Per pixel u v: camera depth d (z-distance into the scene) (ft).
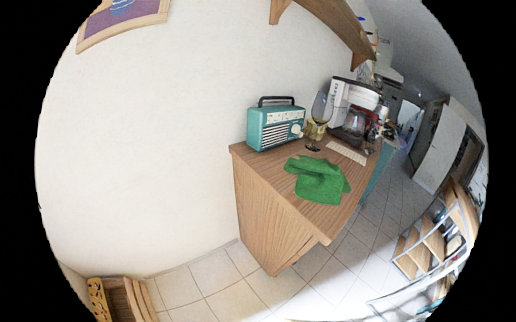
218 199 1.986
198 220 1.933
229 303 1.846
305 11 1.017
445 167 3.197
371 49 1.488
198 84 1.017
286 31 1.136
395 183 5.684
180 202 1.545
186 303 1.590
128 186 0.965
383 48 2.971
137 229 1.210
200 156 1.436
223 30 0.815
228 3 0.624
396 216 3.735
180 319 1.165
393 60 4.323
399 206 4.180
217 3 0.579
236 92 1.301
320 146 1.771
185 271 2.289
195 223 1.922
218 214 2.176
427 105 6.368
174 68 0.796
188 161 1.364
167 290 1.700
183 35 0.654
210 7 0.582
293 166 1.282
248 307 1.813
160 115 0.937
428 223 1.632
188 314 1.357
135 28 0.324
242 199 1.925
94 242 0.634
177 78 0.865
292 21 1.067
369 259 2.559
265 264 2.290
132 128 0.800
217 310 1.641
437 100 3.682
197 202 1.740
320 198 0.979
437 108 3.821
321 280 2.343
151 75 0.698
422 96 6.216
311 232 0.828
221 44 0.902
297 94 1.865
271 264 1.968
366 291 1.735
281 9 0.770
